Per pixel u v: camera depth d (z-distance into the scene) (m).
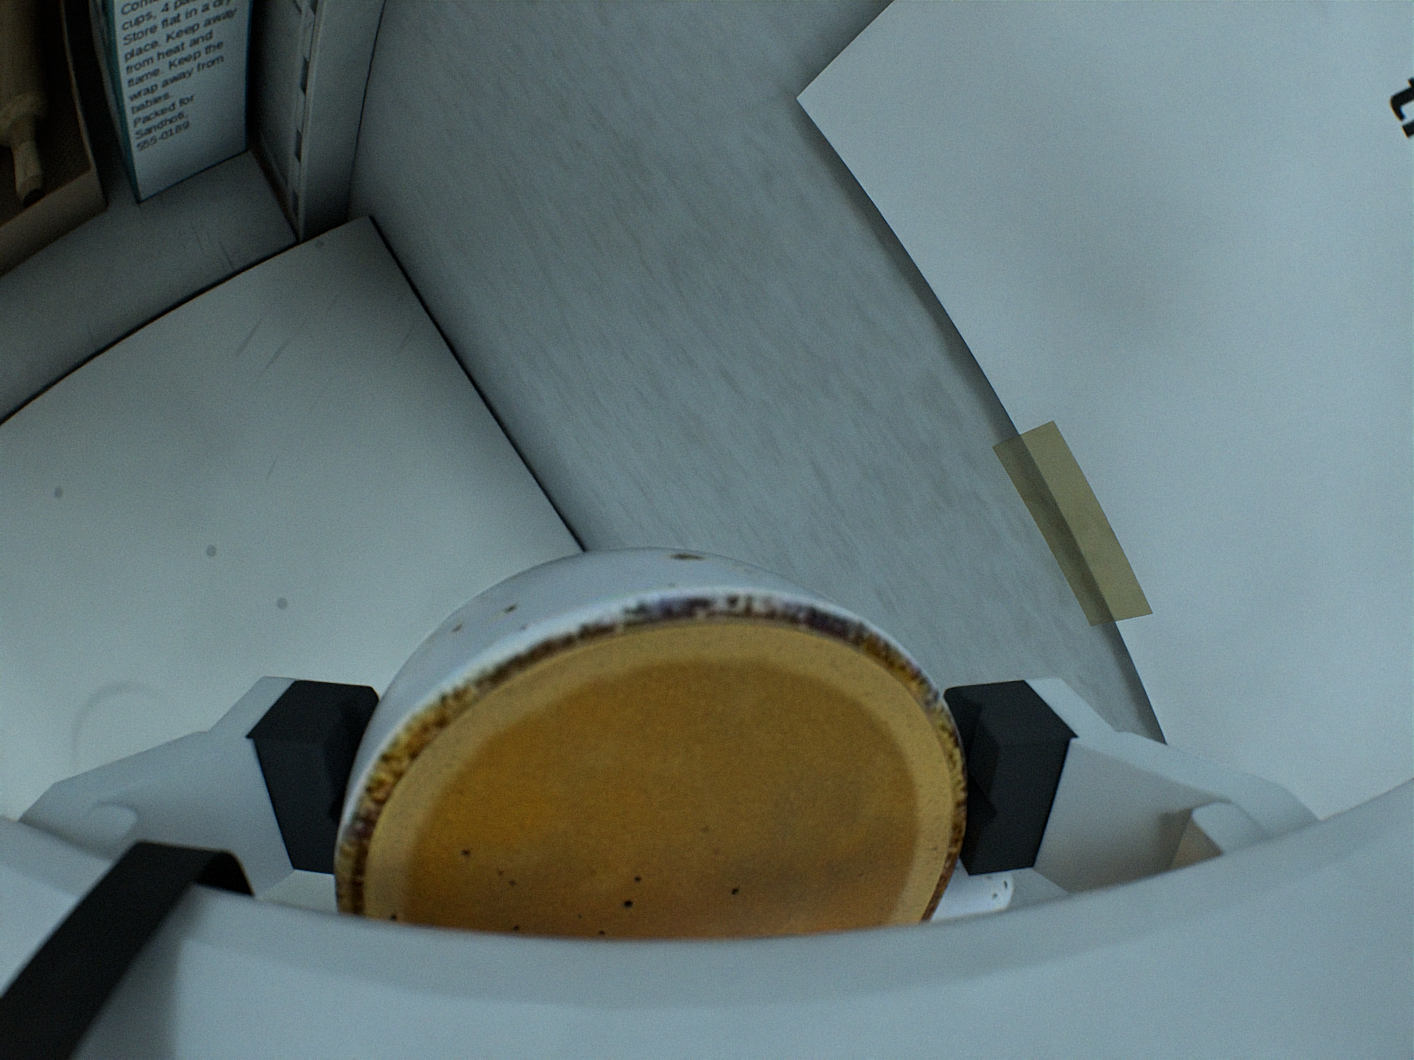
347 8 0.224
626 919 0.065
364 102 0.292
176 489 0.273
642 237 0.213
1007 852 0.074
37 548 0.232
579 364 0.277
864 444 0.196
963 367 0.160
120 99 0.236
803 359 0.195
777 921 0.071
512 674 0.056
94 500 0.251
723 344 0.214
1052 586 0.173
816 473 0.216
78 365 0.288
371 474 0.319
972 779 0.080
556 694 0.059
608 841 0.063
